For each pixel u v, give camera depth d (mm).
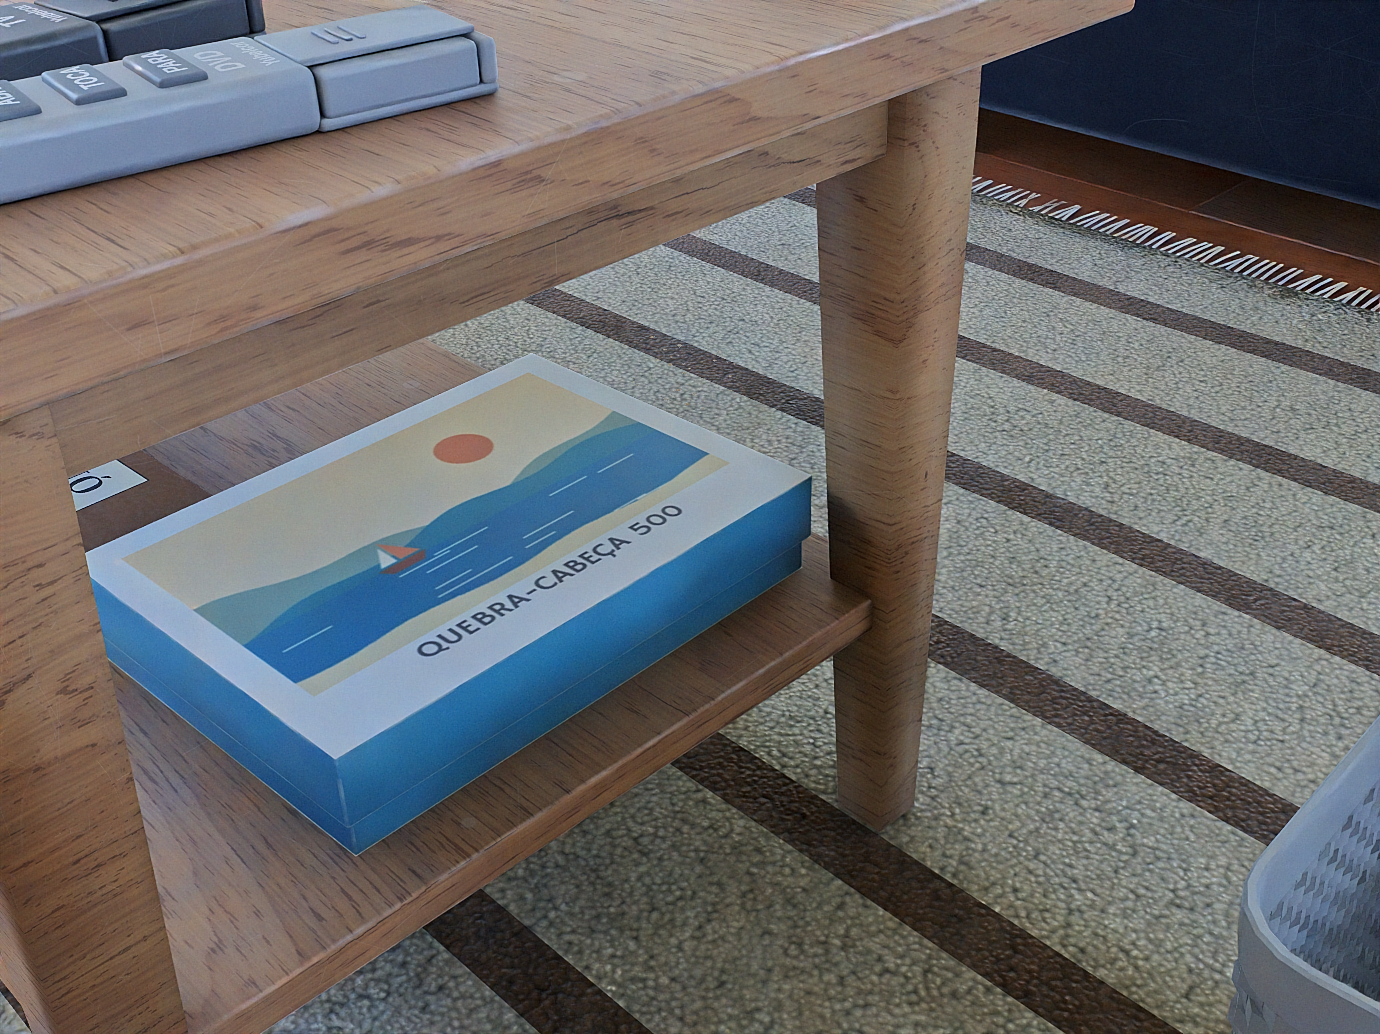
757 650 690
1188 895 752
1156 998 700
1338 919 506
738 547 694
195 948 552
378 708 583
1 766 419
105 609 663
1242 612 943
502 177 413
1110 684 888
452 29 440
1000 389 1189
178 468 835
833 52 487
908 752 782
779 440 1131
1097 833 788
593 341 1275
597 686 660
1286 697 875
